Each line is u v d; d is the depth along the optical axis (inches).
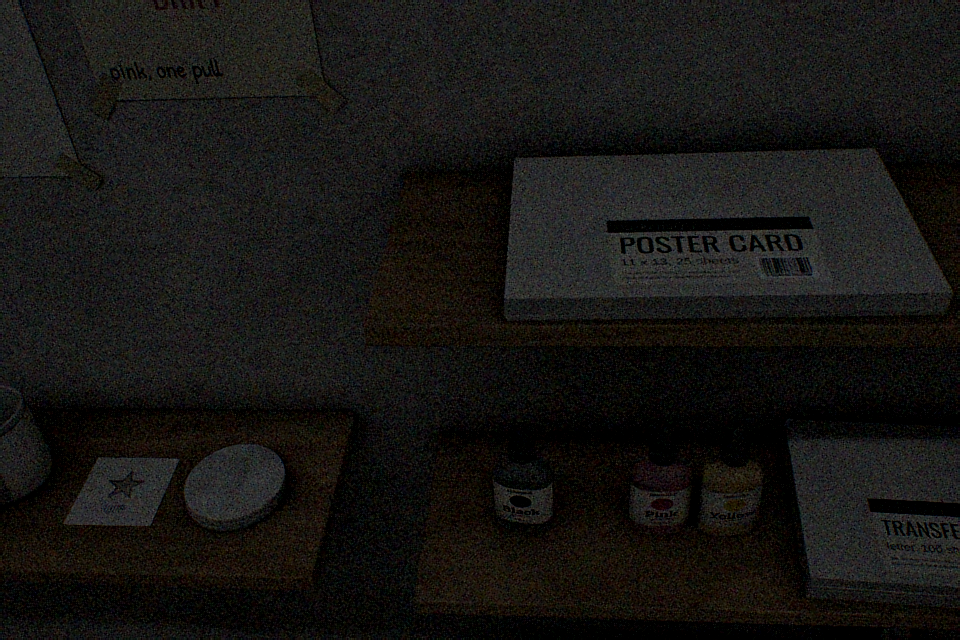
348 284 36.94
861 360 37.24
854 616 33.18
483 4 29.62
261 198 34.78
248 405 41.56
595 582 34.82
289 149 33.40
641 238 27.76
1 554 36.14
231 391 41.10
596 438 40.52
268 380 40.51
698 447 39.73
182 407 41.97
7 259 37.53
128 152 34.01
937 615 32.87
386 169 33.59
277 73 31.57
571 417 40.44
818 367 37.64
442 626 50.87
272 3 30.09
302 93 31.95
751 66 30.18
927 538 33.93
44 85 32.54
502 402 40.22
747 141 31.80
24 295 38.63
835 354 37.16
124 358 40.39
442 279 28.21
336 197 34.49
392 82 31.51
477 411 40.66
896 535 34.12
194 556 35.47
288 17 30.33
